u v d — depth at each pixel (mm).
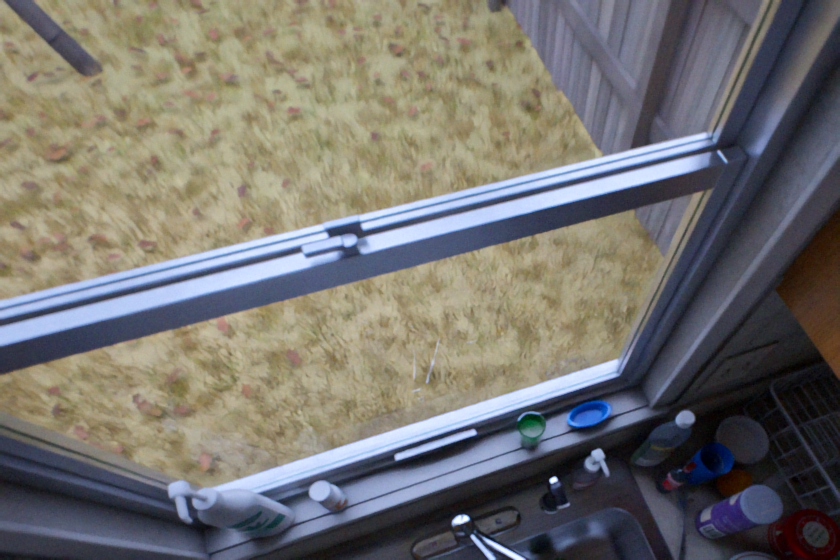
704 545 896
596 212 408
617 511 925
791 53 347
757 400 1020
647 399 830
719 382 822
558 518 902
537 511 906
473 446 784
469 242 386
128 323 338
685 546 894
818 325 510
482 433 781
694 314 613
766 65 360
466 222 373
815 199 400
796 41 340
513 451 789
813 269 492
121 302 333
